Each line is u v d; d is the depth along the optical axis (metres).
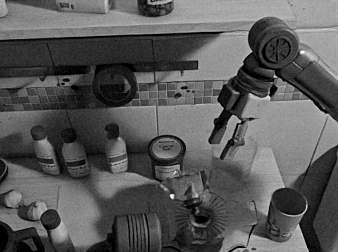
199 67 0.877
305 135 1.057
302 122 1.019
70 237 0.803
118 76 0.887
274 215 0.774
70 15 0.656
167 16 0.642
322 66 0.561
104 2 0.643
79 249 0.830
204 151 1.068
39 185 0.982
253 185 0.964
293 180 1.204
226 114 0.654
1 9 0.646
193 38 0.822
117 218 0.532
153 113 0.975
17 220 0.897
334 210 1.121
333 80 0.572
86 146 1.054
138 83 0.906
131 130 1.016
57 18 0.648
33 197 0.951
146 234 0.519
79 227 0.876
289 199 0.819
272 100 0.959
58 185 0.981
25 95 0.917
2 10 0.648
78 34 0.627
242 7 0.665
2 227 0.688
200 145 1.069
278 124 1.021
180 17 0.638
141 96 0.933
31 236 0.675
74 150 0.926
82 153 0.943
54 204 0.932
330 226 1.158
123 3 0.694
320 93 0.584
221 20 0.624
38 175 1.011
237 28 0.631
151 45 0.831
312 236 1.468
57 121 0.983
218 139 0.686
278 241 0.830
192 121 1.001
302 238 0.839
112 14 0.655
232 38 0.826
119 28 0.622
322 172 1.180
